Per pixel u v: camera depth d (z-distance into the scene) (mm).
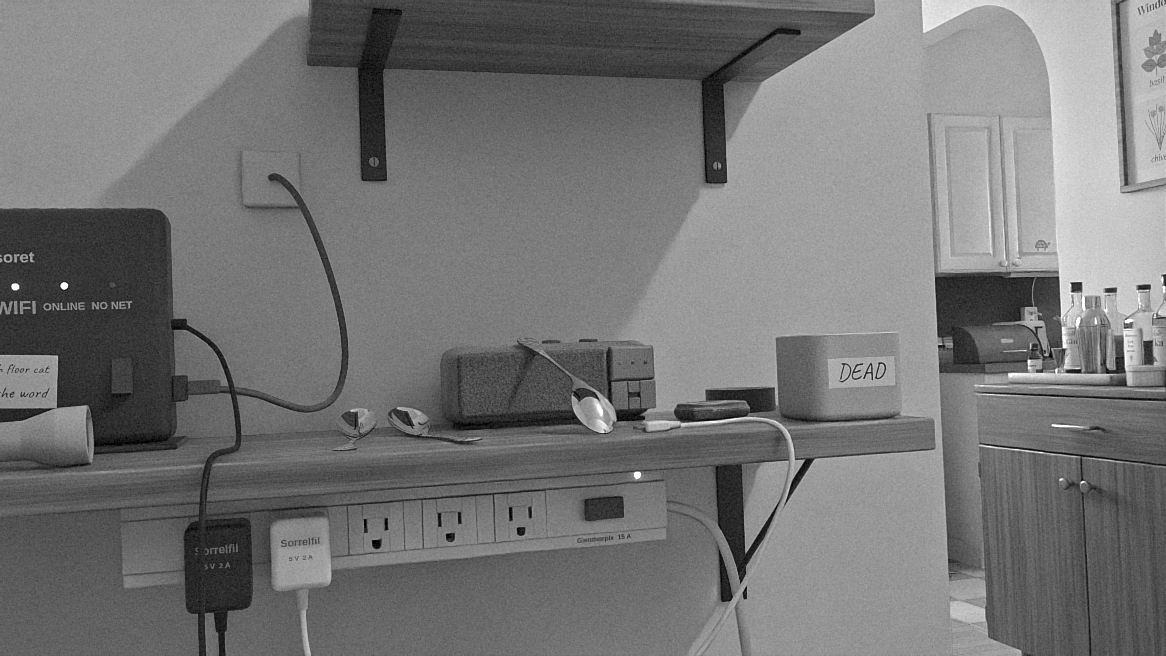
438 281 862
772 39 801
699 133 930
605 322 900
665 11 737
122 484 570
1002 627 2895
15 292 689
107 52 798
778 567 937
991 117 5017
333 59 822
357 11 712
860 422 697
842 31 801
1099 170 3016
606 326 900
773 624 934
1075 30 3088
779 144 951
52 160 785
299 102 836
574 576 886
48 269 695
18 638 769
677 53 843
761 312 941
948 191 4946
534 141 888
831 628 950
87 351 700
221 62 820
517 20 744
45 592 775
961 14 3607
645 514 700
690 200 925
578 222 896
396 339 851
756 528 933
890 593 968
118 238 707
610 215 904
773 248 946
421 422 751
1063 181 3156
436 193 864
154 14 808
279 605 820
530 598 875
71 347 697
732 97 939
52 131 786
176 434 803
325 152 840
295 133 834
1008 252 5022
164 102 808
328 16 720
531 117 888
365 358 844
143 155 803
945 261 4922
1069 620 2644
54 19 788
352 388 840
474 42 792
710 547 920
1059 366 2828
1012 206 5034
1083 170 3076
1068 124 3128
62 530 779
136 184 801
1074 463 2609
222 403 813
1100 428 2522
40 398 691
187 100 813
